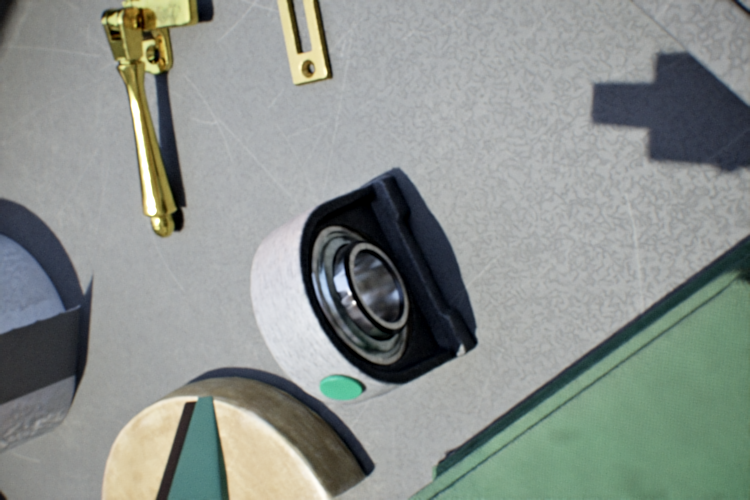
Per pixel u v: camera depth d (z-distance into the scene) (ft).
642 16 0.920
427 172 1.087
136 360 1.428
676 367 0.780
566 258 1.018
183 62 1.249
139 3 1.223
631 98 0.944
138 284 1.389
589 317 1.019
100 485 1.543
